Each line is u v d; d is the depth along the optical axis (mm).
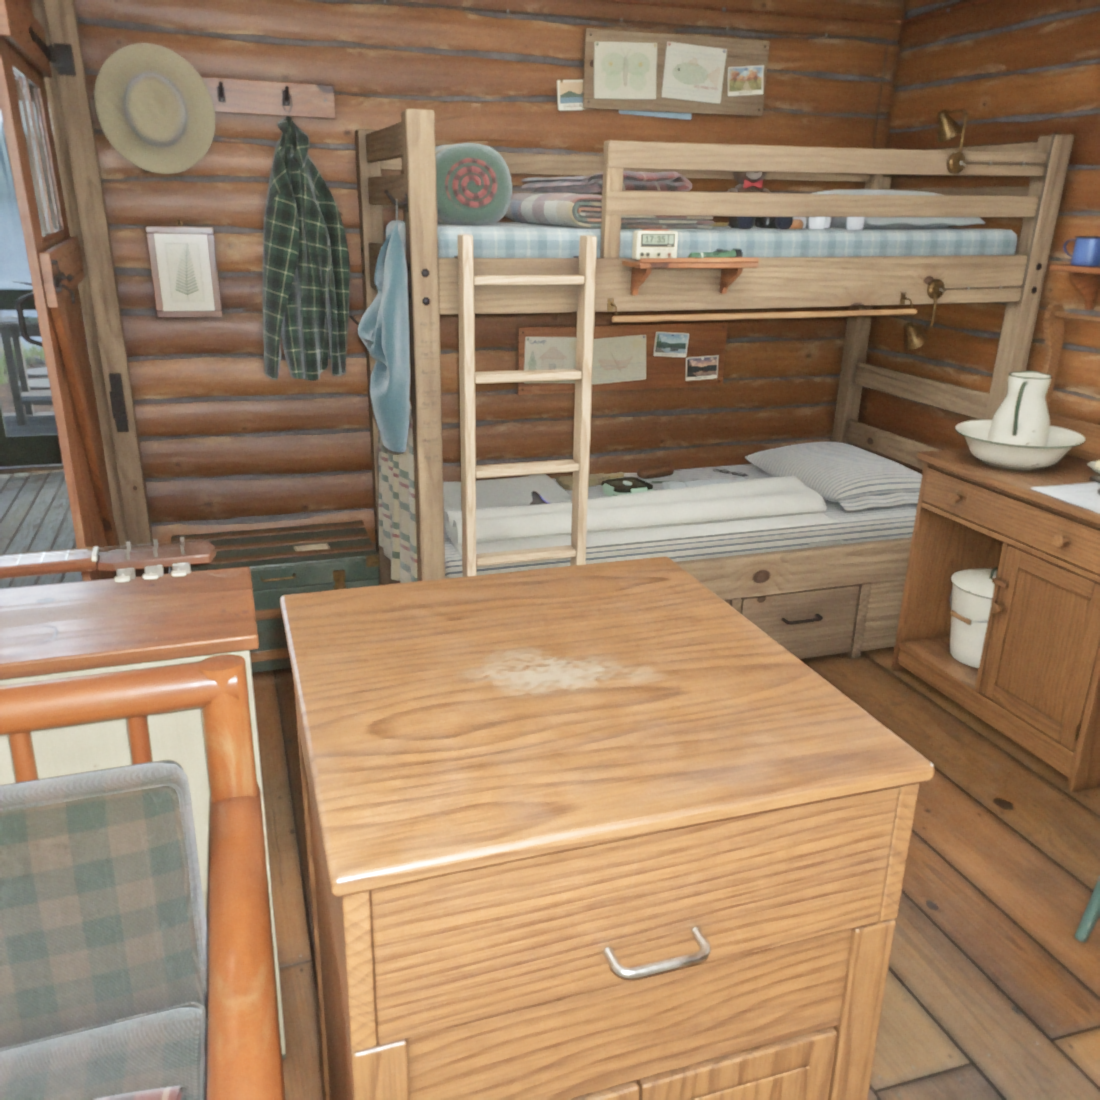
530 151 3350
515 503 3335
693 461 3957
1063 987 1977
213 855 1331
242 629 1494
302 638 1046
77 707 1330
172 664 1450
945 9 3413
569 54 3281
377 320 2446
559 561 2920
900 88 3664
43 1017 1318
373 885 690
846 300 2880
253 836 1360
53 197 2757
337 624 1082
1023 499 2681
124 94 2864
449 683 954
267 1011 1077
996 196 2926
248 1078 984
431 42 3135
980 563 3237
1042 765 2749
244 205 3117
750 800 780
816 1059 928
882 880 871
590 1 3245
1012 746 2841
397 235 2425
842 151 2719
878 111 3689
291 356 3178
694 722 891
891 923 896
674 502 3119
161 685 1363
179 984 1378
